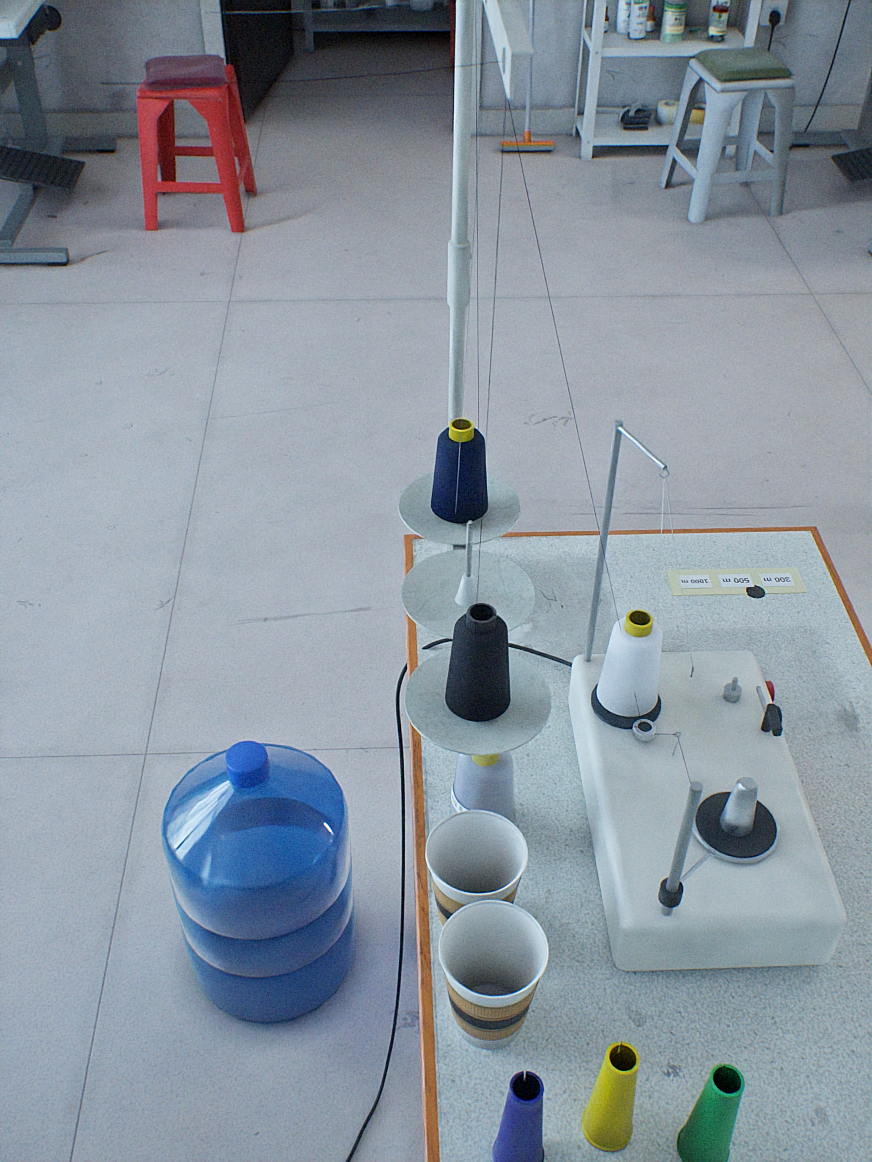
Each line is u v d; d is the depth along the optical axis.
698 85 4.054
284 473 2.937
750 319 3.546
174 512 2.815
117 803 2.161
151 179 3.873
